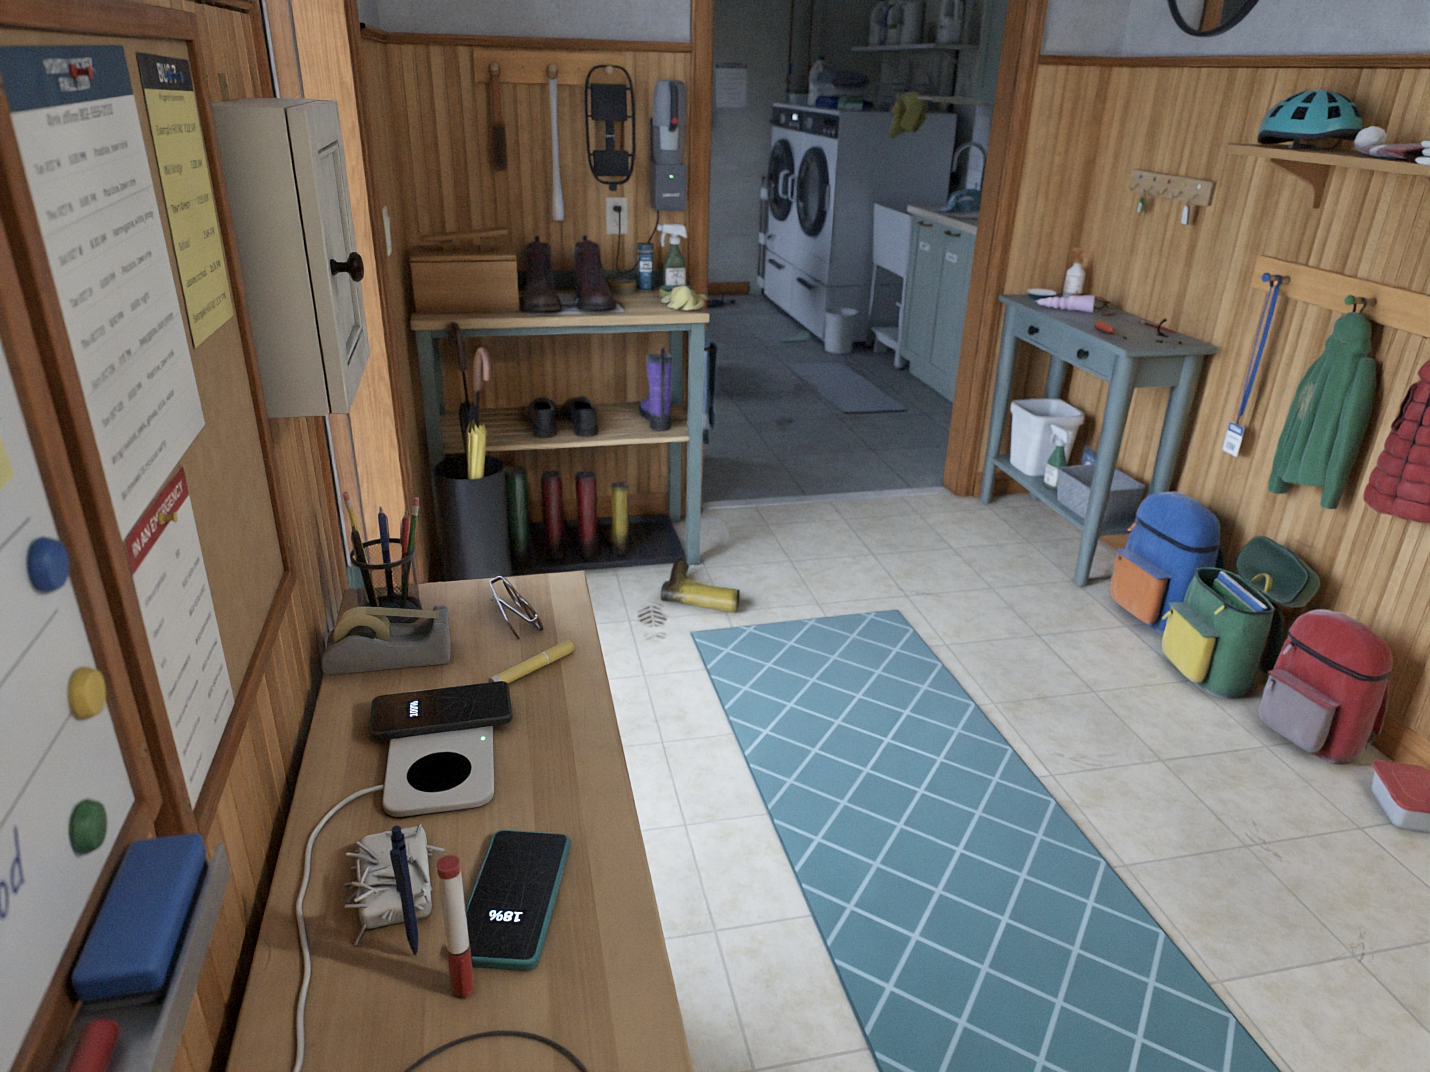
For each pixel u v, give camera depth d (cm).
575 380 341.1
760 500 386.5
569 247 321.6
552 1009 77.8
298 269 96.4
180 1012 49.8
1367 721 239.0
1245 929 196.7
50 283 52.6
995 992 180.9
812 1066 167.1
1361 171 245.6
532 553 338.1
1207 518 286.6
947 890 203.3
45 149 54.5
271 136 91.1
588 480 322.0
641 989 79.7
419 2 284.3
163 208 74.1
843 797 228.6
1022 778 236.5
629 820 97.5
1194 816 226.6
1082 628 303.1
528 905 86.0
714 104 681.6
